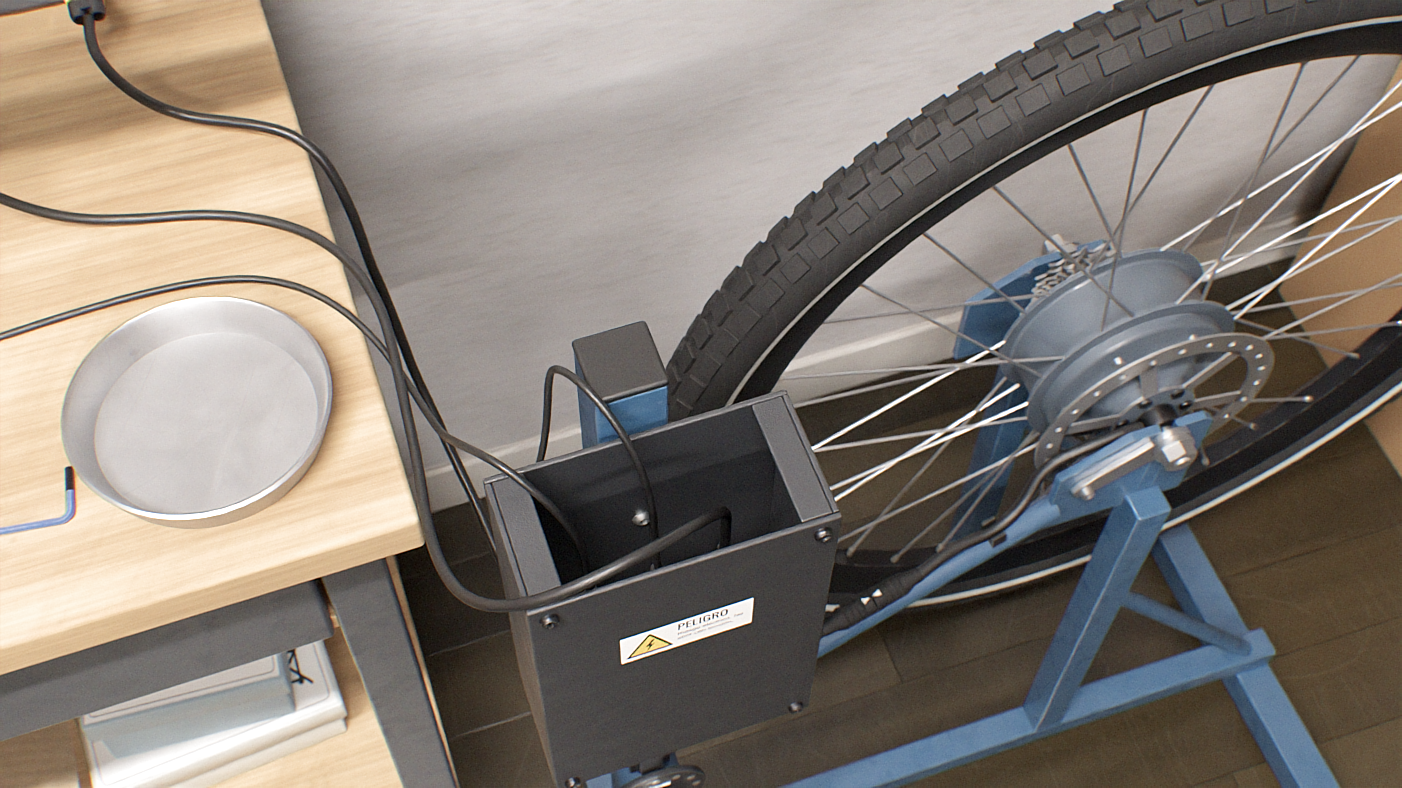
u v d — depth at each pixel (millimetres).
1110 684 1485
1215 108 1536
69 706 819
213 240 813
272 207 824
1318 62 1532
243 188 829
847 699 1546
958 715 1540
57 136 844
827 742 1525
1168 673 1491
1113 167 1559
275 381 768
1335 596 1604
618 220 1372
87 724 1142
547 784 1504
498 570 1610
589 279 1425
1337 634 1585
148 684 827
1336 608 1598
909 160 858
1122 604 1282
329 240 807
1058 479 1090
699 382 953
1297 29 856
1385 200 1569
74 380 748
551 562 685
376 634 868
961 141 848
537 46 1180
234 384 767
